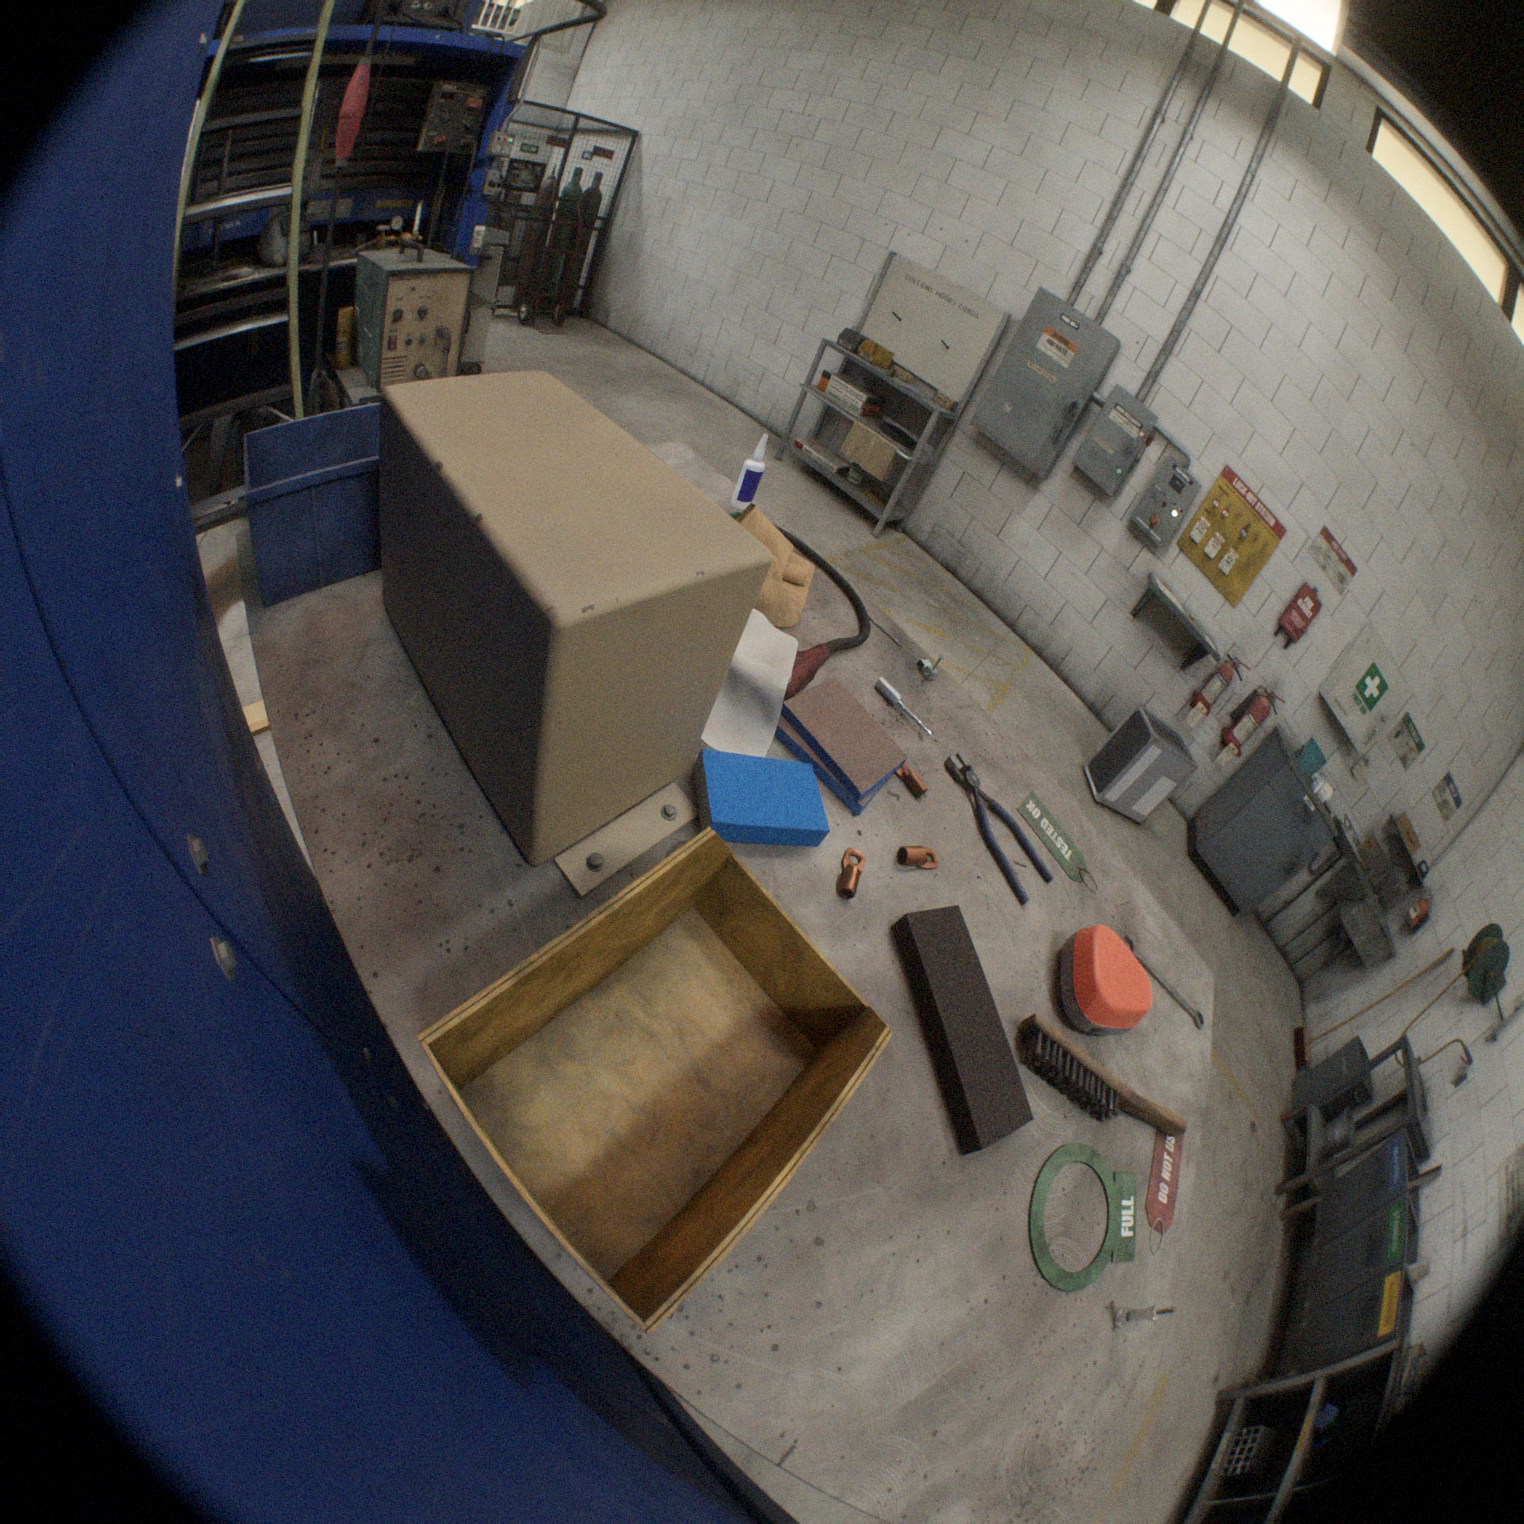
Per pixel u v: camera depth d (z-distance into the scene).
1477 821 1.094
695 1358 0.209
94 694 0.096
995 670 2.932
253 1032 0.163
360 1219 0.153
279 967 0.277
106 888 0.076
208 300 1.276
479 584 0.286
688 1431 0.327
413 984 0.297
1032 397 2.634
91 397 0.082
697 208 3.667
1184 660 2.675
